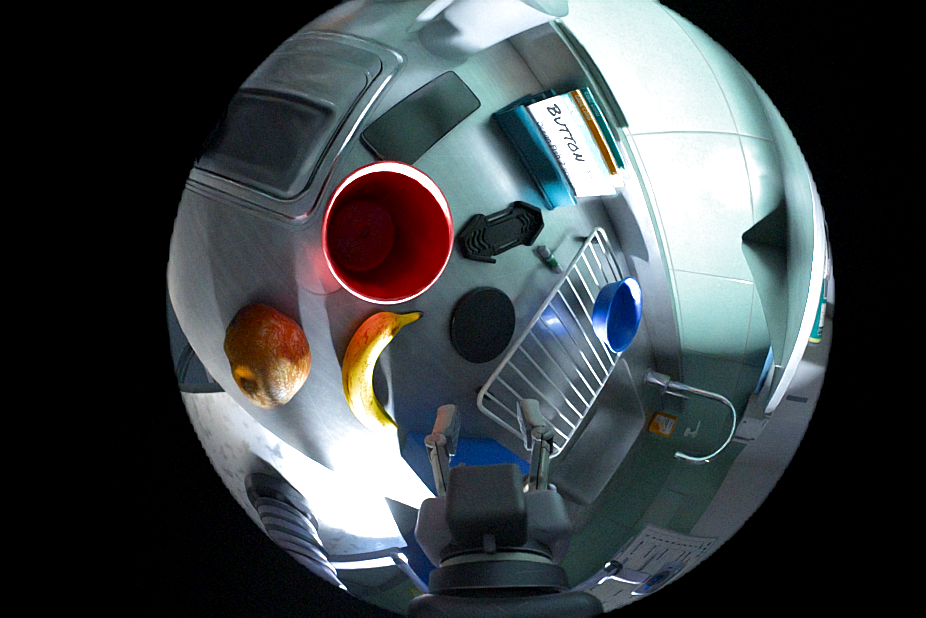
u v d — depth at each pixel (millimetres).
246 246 203
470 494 73
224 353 191
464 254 364
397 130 277
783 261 294
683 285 577
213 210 161
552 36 302
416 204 257
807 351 257
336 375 285
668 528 974
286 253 236
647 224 503
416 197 249
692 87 253
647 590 148
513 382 454
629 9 185
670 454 1346
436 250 253
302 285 252
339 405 289
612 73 327
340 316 283
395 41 244
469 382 401
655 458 1387
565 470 933
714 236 431
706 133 301
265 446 356
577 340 542
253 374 176
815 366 215
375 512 520
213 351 179
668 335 703
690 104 282
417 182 230
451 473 83
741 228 371
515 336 442
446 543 72
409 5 223
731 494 846
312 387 267
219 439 263
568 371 540
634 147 420
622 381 782
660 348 770
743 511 623
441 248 249
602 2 199
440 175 331
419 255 266
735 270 440
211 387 292
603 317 473
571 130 328
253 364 175
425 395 361
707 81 221
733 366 617
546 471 123
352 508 480
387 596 1049
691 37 158
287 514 284
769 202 284
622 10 196
